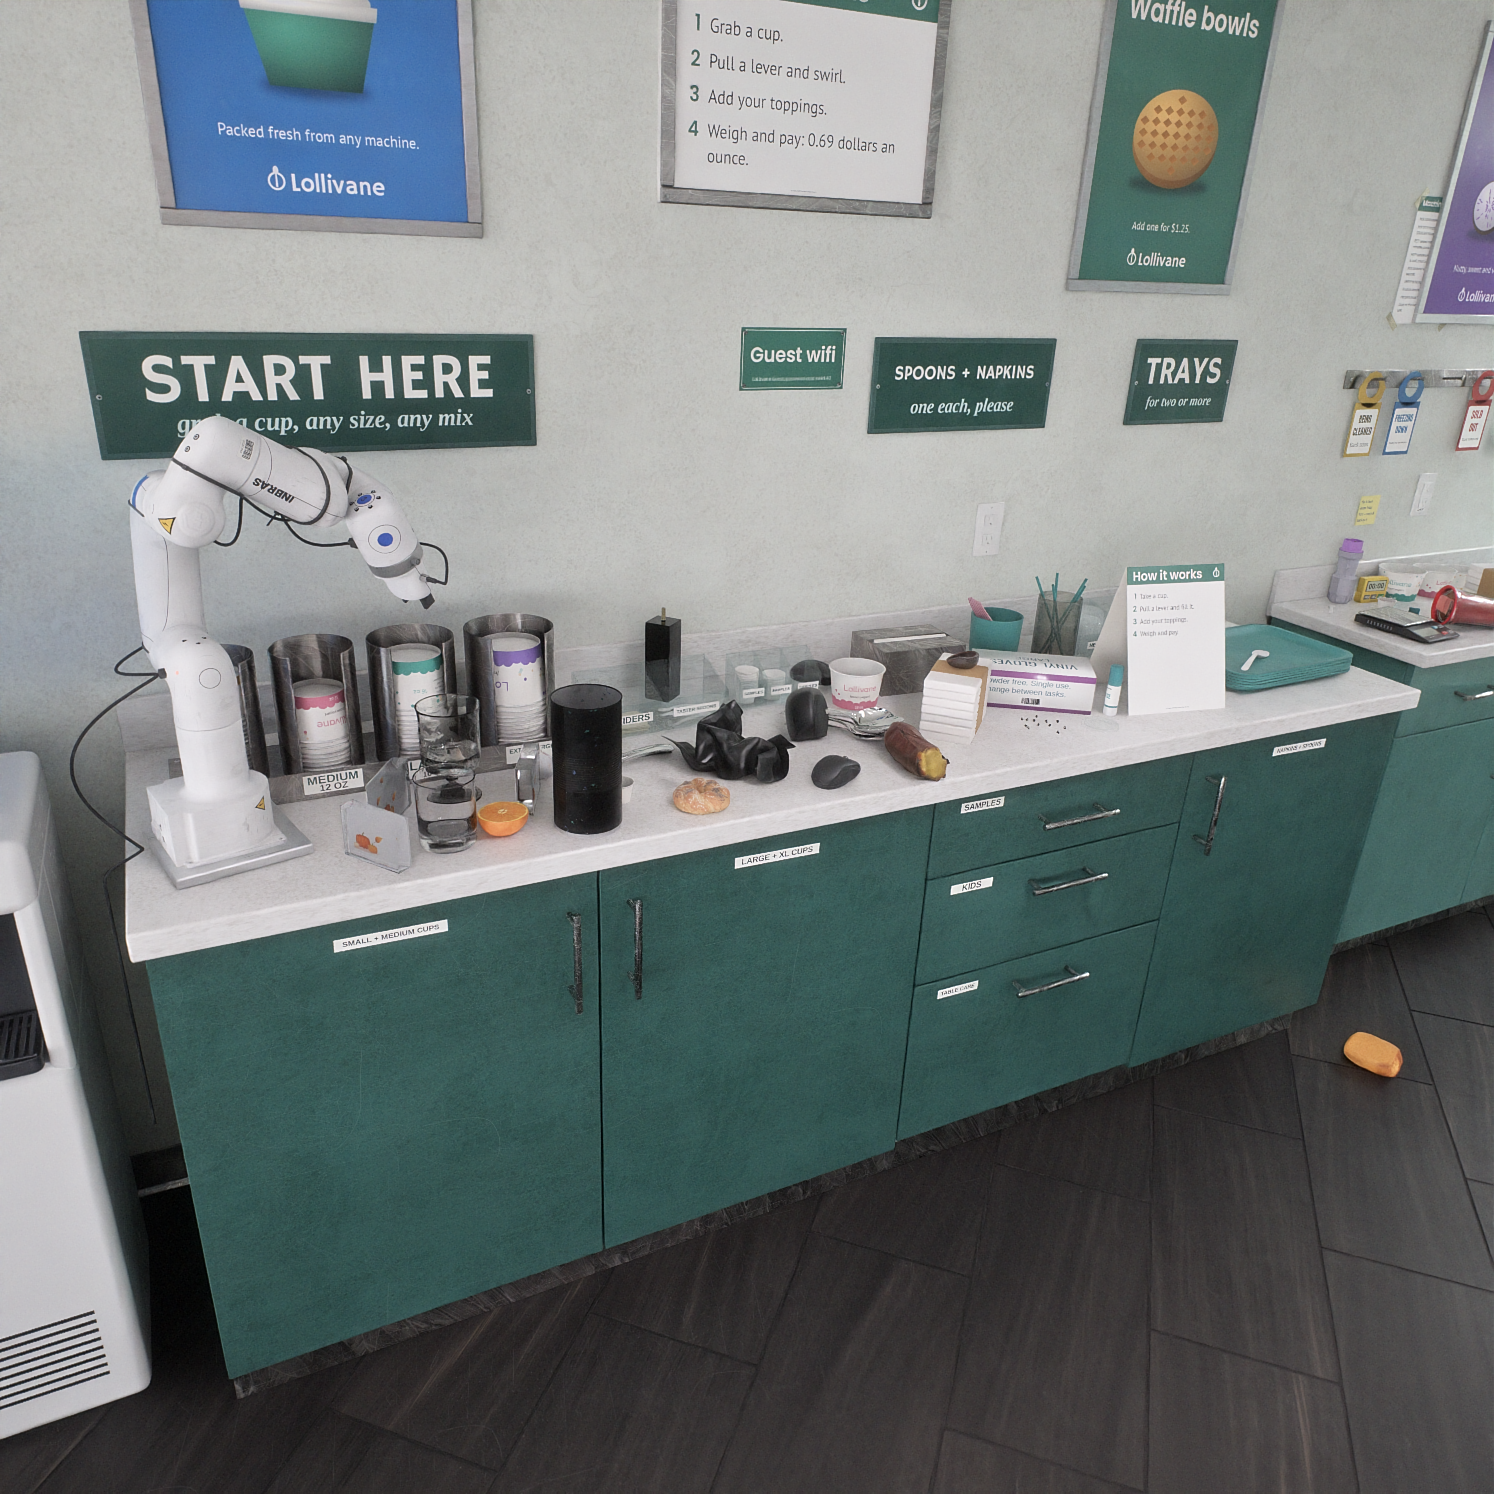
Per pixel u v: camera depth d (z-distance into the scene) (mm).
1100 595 2677
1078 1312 2011
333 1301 1748
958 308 2249
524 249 1855
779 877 1828
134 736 1847
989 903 2071
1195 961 2426
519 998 1692
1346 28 2412
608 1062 1813
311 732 1750
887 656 2191
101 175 1577
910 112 2046
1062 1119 2463
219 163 1624
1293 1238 2184
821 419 2207
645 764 1889
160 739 1867
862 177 2052
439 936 1593
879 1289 2039
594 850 1624
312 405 1789
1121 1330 1980
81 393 1660
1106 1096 2536
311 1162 1638
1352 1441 1808
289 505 1458
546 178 1830
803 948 1909
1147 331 2477
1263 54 2333
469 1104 1723
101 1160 1630
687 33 1833
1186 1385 1887
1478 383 2987
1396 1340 1983
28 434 1650
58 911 1603
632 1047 1824
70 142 1549
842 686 2135
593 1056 1795
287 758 1766
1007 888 2078
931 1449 1769
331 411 1805
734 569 2245
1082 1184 2291
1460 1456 1792
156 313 1665
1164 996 2423
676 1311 1980
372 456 1869
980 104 2111
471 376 1879
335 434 1820
